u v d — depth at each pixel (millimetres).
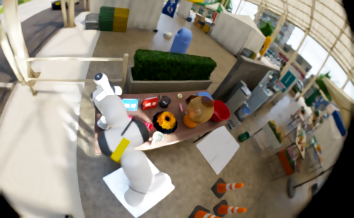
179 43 2880
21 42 992
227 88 2304
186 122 1090
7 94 929
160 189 370
